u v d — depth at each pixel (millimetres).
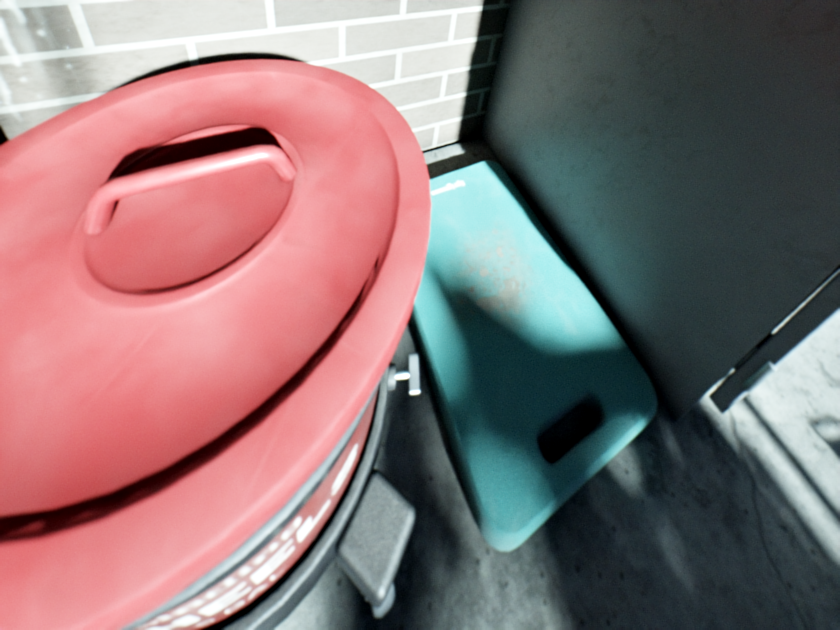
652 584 383
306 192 267
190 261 219
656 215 494
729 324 421
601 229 585
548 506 398
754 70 378
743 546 412
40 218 230
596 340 537
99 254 217
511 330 535
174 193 255
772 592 388
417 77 745
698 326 454
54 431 156
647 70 488
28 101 472
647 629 361
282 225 241
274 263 224
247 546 178
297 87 366
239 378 177
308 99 353
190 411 166
